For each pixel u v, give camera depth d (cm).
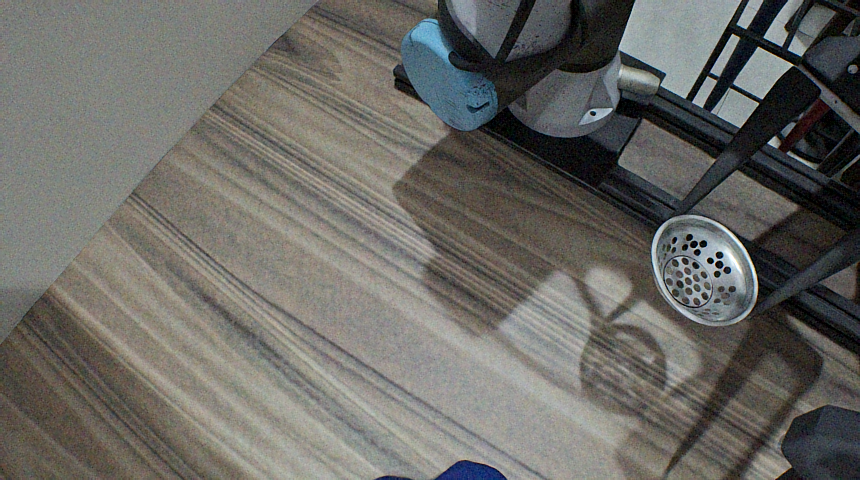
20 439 49.9
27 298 54.5
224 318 53.9
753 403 47.4
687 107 57.0
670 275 35.7
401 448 48.1
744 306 33.3
